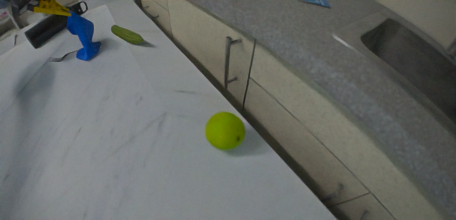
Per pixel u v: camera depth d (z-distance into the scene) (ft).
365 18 1.222
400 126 0.599
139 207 0.853
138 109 1.224
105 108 1.210
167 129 1.147
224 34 1.552
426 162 0.536
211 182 0.970
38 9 1.067
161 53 1.609
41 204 0.757
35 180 0.832
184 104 1.276
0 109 1.110
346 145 1.045
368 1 1.650
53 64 1.495
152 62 1.529
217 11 1.246
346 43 0.912
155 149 1.060
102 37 1.775
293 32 0.932
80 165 0.944
